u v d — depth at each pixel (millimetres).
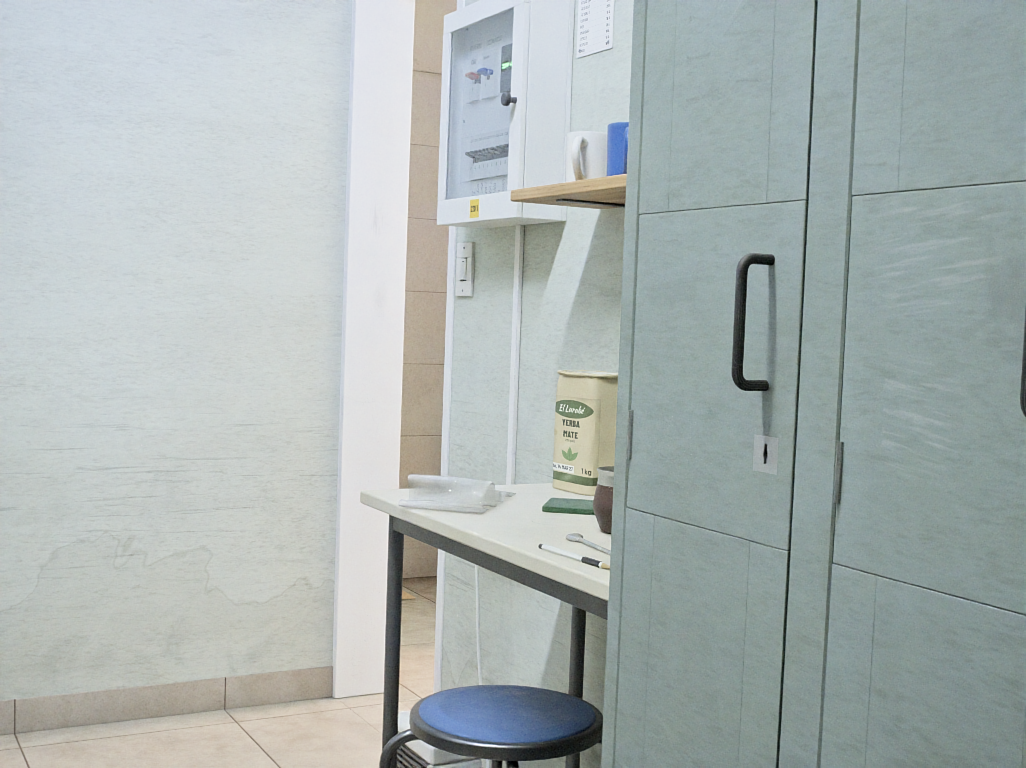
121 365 3065
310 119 3253
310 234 3276
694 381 1183
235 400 3210
